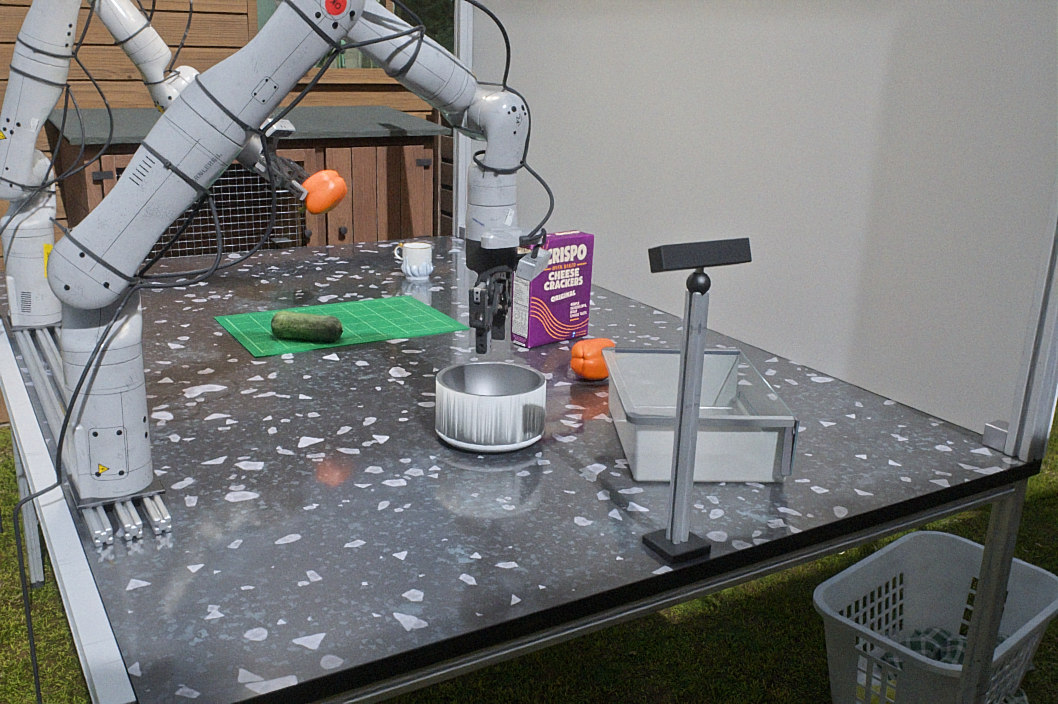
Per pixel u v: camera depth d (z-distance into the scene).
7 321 1.973
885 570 2.441
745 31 1.950
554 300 1.982
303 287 2.391
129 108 3.607
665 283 2.262
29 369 1.750
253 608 1.069
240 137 1.163
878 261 1.747
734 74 1.991
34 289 1.918
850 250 1.797
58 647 2.419
